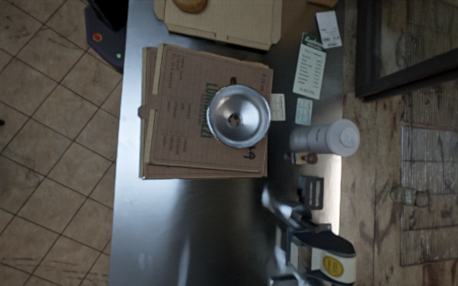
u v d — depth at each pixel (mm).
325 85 539
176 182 430
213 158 373
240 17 475
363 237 562
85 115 1155
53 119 1114
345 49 560
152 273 414
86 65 1162
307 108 521
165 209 423
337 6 556
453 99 674
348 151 440
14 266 1053
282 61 506
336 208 540
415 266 613
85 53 1162
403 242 601
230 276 458
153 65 386
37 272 1079
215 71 378
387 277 582
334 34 549
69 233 1122
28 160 1080
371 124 579
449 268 654
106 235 1170
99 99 1176
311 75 527
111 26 944
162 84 352
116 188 399
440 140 656
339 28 556
